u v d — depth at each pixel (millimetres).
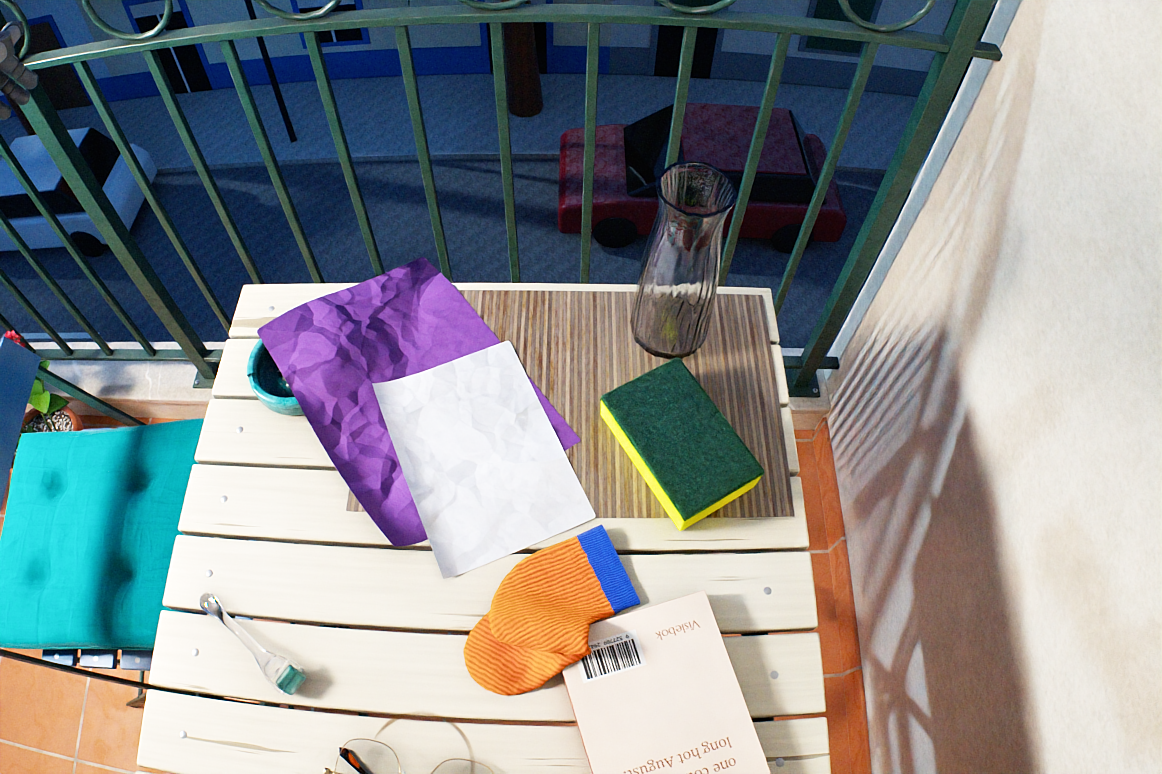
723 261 1120
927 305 1000
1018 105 733
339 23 753
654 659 575
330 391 695
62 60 755
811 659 588
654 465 644
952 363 925
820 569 1351
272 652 586
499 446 692
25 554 821
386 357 734
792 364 1368
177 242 1075
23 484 876
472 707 569
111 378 1435
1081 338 643
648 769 528
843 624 1261
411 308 774
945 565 918
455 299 782
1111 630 565
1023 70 714
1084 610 611
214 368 1416
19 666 1199
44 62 753
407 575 627
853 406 1293
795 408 1412
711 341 757
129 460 904
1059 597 656
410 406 712
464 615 610
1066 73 635
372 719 561
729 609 613
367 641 595
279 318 738
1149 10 493
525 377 732
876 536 1163
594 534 642
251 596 612
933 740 890
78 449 908
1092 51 586
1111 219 587
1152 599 514
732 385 730
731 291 793
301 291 791
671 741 539
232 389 724
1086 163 619
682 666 571
